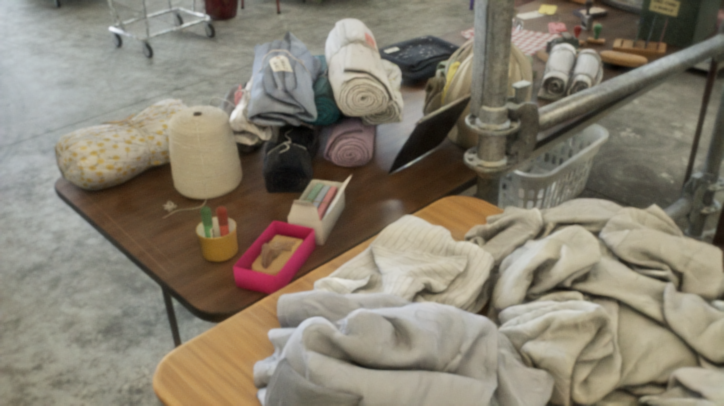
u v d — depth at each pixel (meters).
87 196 1.665
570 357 0.968
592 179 3.132
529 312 1.070
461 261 1.202
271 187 1.670
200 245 1.425
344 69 1.645
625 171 3.185
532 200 2.727
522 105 1.509
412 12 5.345
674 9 2.364
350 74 1.636
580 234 1.120
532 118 1.550
